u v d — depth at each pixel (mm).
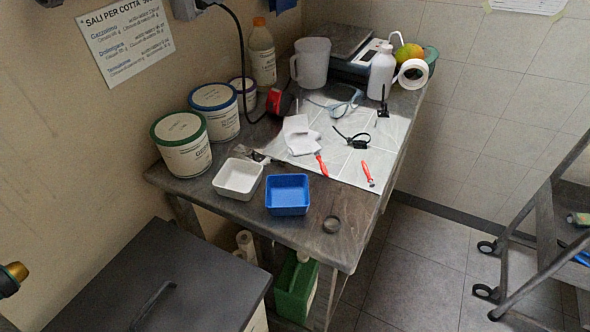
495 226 1623
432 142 1484
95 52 618
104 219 770
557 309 1390
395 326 1361
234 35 1000
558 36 1015
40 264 659
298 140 886
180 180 800
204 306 680
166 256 770
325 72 1067
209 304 683
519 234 1583
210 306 680
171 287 698
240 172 806
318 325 1000
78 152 656
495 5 1039
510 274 1511
